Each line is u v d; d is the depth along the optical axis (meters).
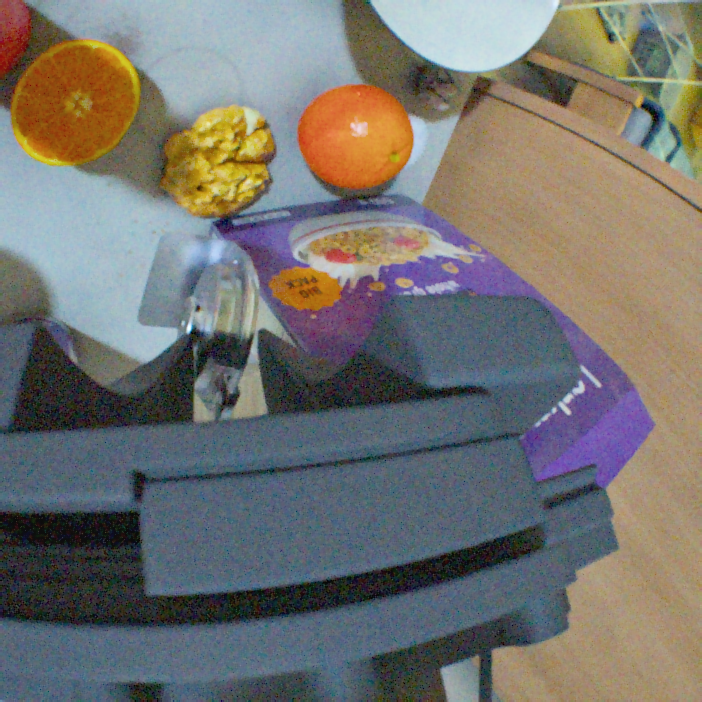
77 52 0.134
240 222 0.288
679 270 0.239
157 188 0.246
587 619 0.332
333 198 0.332
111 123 0.173
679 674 0.235
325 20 0.210
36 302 0.246
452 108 0.316
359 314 0.230
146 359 0.344
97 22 0.144
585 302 0.316
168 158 0.225
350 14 0.212
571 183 0.300
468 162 0.383
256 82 0.225
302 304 0.230
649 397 0.278
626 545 0.300
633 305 0.279
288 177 0.296
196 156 0.227
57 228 0.221
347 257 0.269
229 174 0.242
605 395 0.215
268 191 0.296
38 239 0.217
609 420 0.203
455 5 0.200
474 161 0.377
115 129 0.177
